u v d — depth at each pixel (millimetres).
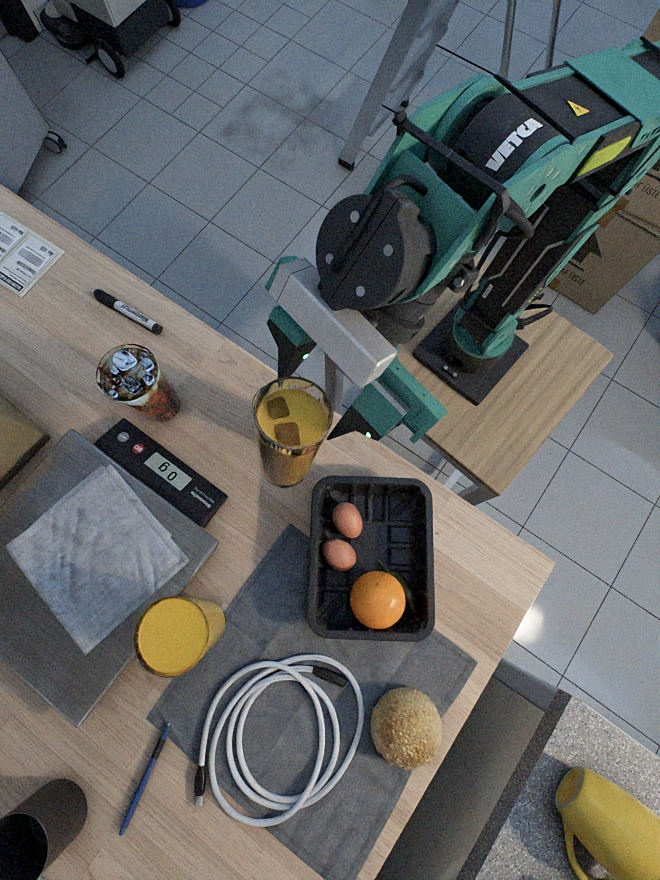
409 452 1669
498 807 638
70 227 1925
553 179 281
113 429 755
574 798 562
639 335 1782
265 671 674
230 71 2138
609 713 1450
